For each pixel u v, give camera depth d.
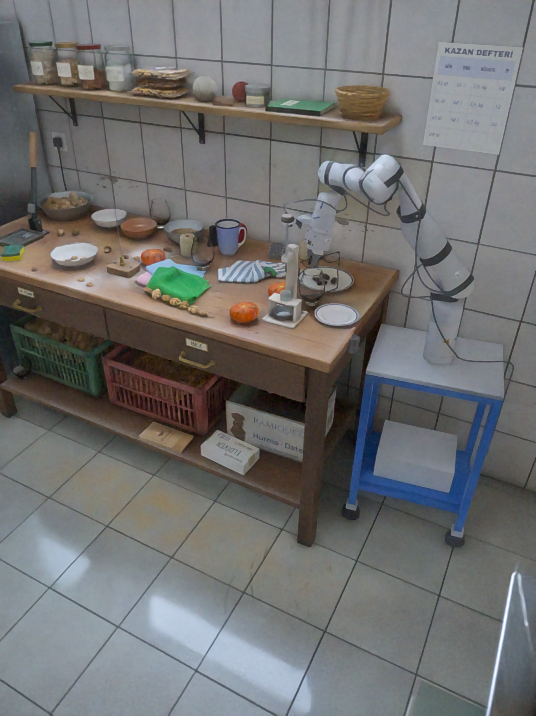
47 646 1.764
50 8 2.245
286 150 2.077
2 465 2.415
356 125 1.716
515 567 2.017
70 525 2.157
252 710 1.615
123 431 2.306
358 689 1.666
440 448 2.066
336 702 1.635
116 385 2.369
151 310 1.826
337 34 1.798
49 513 2.203
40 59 2.215
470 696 1.650
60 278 2.012
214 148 2.212
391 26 1.715
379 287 1.974
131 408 2.401
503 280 1.943
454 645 1.778
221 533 2.133
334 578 1.977
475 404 2.238
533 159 1.716
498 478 2.363
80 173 2.603
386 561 2.036
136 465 2.424
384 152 1.916
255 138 2.111
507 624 0.730
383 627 1.828
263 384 1.745
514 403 2.155
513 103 1.667
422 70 1.736
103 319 1.948
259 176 2.182
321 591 1.935
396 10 1.687
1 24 2.254
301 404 2.304
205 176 2.296
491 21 1.591
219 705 1.626
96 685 1.669
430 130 1.810
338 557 2.049
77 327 2.039
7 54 2.314
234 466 2.114
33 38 2.350
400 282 2.127
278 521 2.182
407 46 1.722
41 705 1.619
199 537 2.117
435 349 1.797
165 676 1.693
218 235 2.144
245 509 2.230
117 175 2.507
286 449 2.161
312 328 1.741
